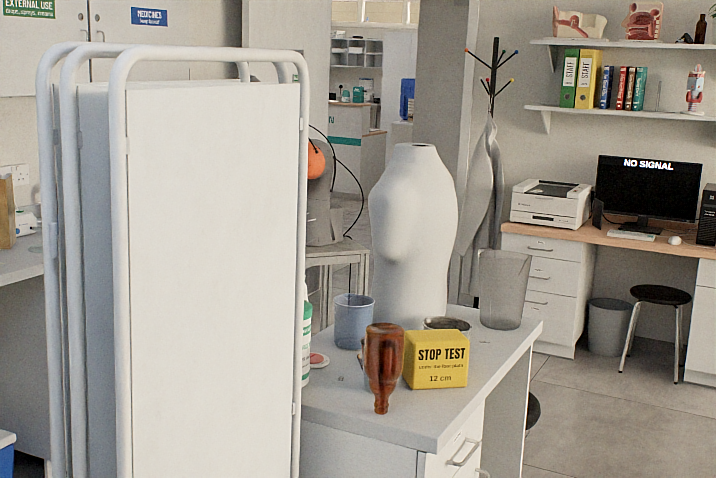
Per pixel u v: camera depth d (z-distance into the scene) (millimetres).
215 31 4594
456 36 7350
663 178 4539
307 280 5621
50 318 1266
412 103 7839
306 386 1943
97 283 1277
